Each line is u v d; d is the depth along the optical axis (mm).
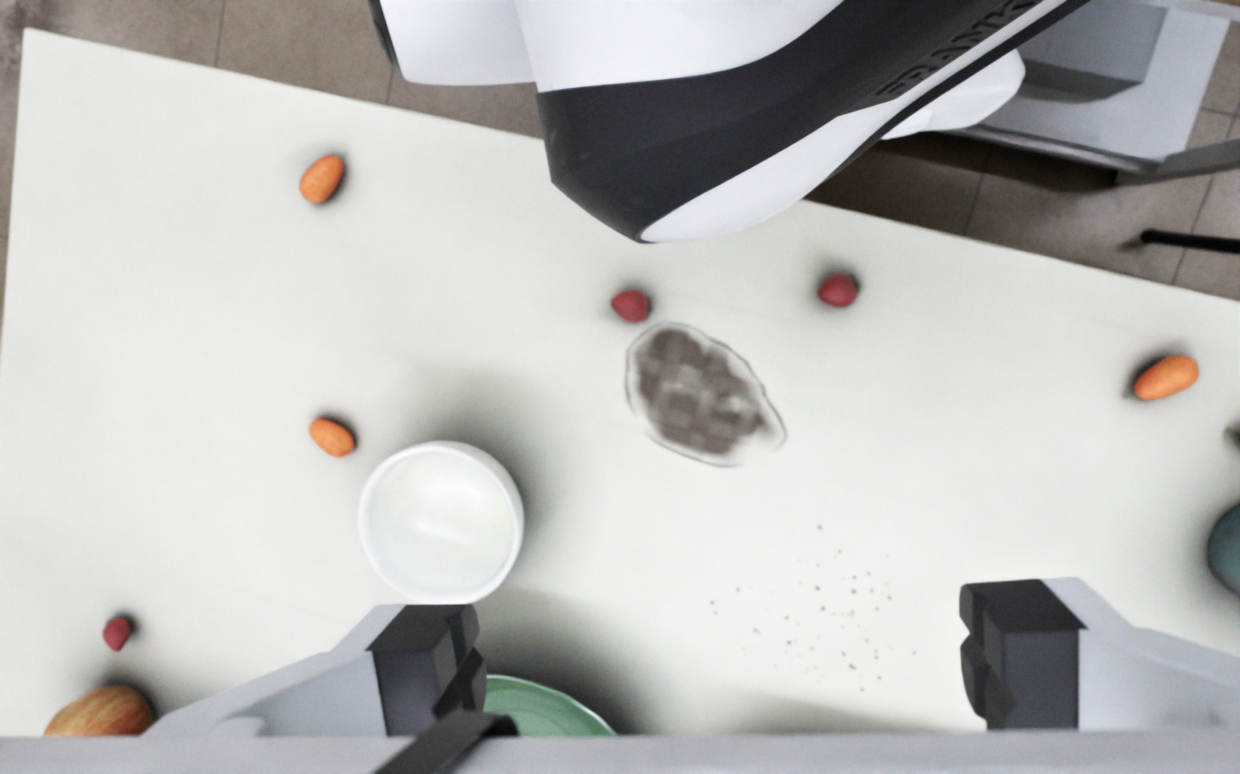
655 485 596
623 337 579
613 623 621
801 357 563
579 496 606
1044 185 1200
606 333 580
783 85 177
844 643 596
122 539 675
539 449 604
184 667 689
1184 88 1018
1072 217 1202
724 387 574
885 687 597
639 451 593
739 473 584
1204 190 1168
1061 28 938
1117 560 555
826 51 166
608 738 62
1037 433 548
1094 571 559
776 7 172
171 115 600
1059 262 527
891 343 552
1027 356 540
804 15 167
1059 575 563
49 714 721
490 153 570
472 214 579
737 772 55
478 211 578
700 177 204
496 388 600
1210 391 527
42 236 635
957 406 553
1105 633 85
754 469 582
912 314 546
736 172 201
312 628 662
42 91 612
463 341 598
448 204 581
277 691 90
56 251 635
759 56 180
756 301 561
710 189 208
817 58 168
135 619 688
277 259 608
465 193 577
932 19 151
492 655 641
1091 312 529
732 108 186
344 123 581
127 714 667
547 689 561
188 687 692
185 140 602
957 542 570
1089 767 51
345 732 97
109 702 665
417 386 609
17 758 66
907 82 173
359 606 651
